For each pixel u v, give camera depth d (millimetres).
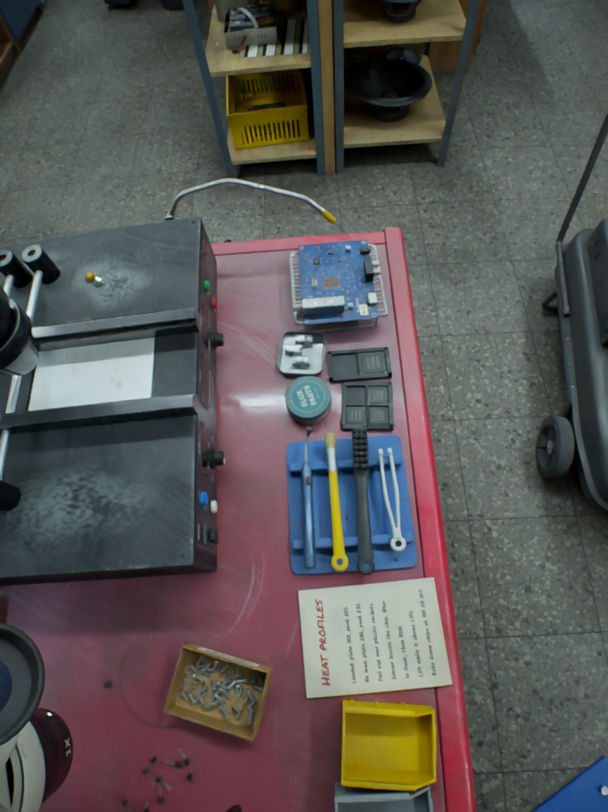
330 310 569
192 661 458
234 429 558
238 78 1837
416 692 432
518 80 2011
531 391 1395
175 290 532
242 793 409
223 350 605
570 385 1209
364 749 414
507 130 1876
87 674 461
